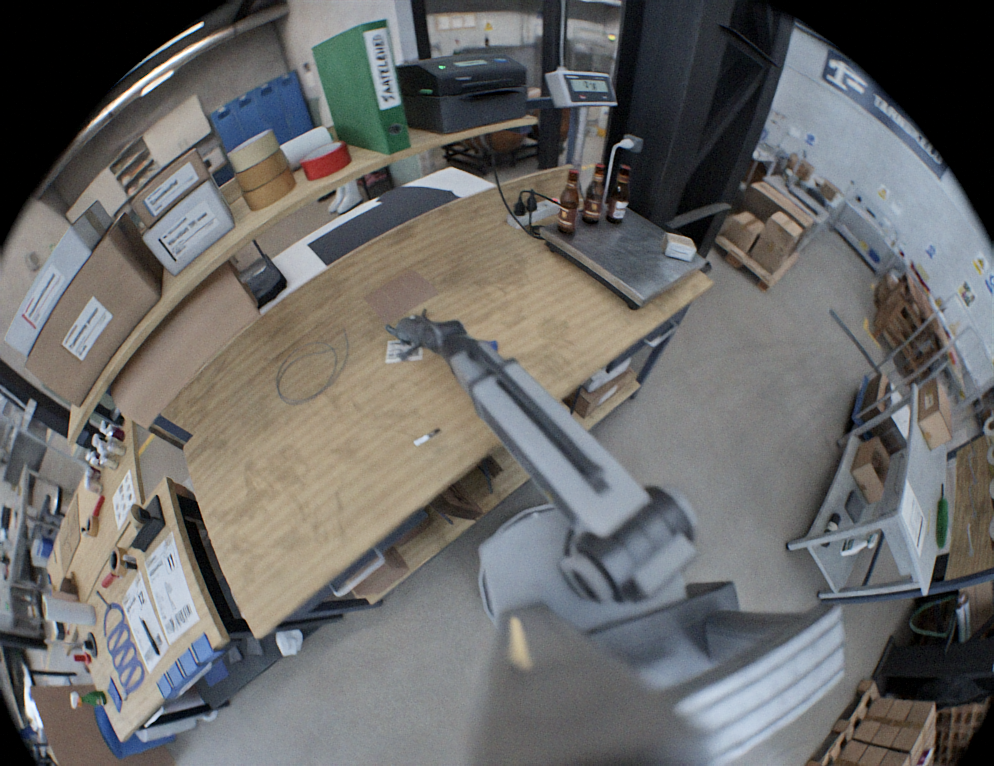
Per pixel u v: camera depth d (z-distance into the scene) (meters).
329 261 1.170
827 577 1.298
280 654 1.288
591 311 0.917
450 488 1.219
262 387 0.875
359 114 0.375
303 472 0.790
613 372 1.440
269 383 0.878
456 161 2.677
